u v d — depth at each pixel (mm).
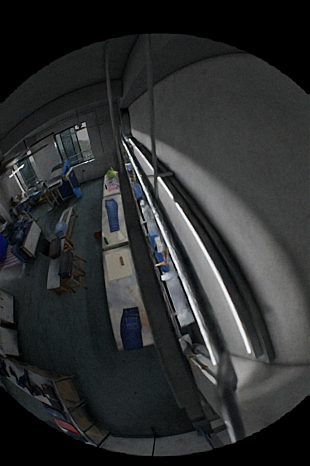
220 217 684
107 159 4989
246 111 227
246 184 426
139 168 1076
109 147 4552
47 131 2607
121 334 1326
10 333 1164
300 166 168
